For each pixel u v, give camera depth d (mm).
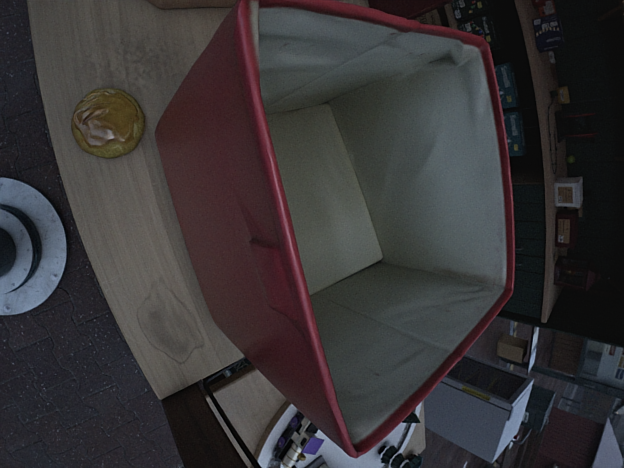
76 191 293
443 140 323
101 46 286
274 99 318
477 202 316
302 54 200
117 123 296
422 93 322
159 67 331
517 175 1570
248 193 150
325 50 200
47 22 244
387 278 416
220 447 281
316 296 412
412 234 408
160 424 1148
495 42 1296
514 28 1456
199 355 393
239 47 113
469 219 332
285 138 422
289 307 151
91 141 284
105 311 1016
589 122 1199
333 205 444
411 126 351
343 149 458
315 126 442
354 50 208
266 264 153
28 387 834
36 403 849
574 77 1299
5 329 793
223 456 268
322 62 224
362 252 459
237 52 115
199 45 356
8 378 791
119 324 331
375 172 428
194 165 217
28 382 836
